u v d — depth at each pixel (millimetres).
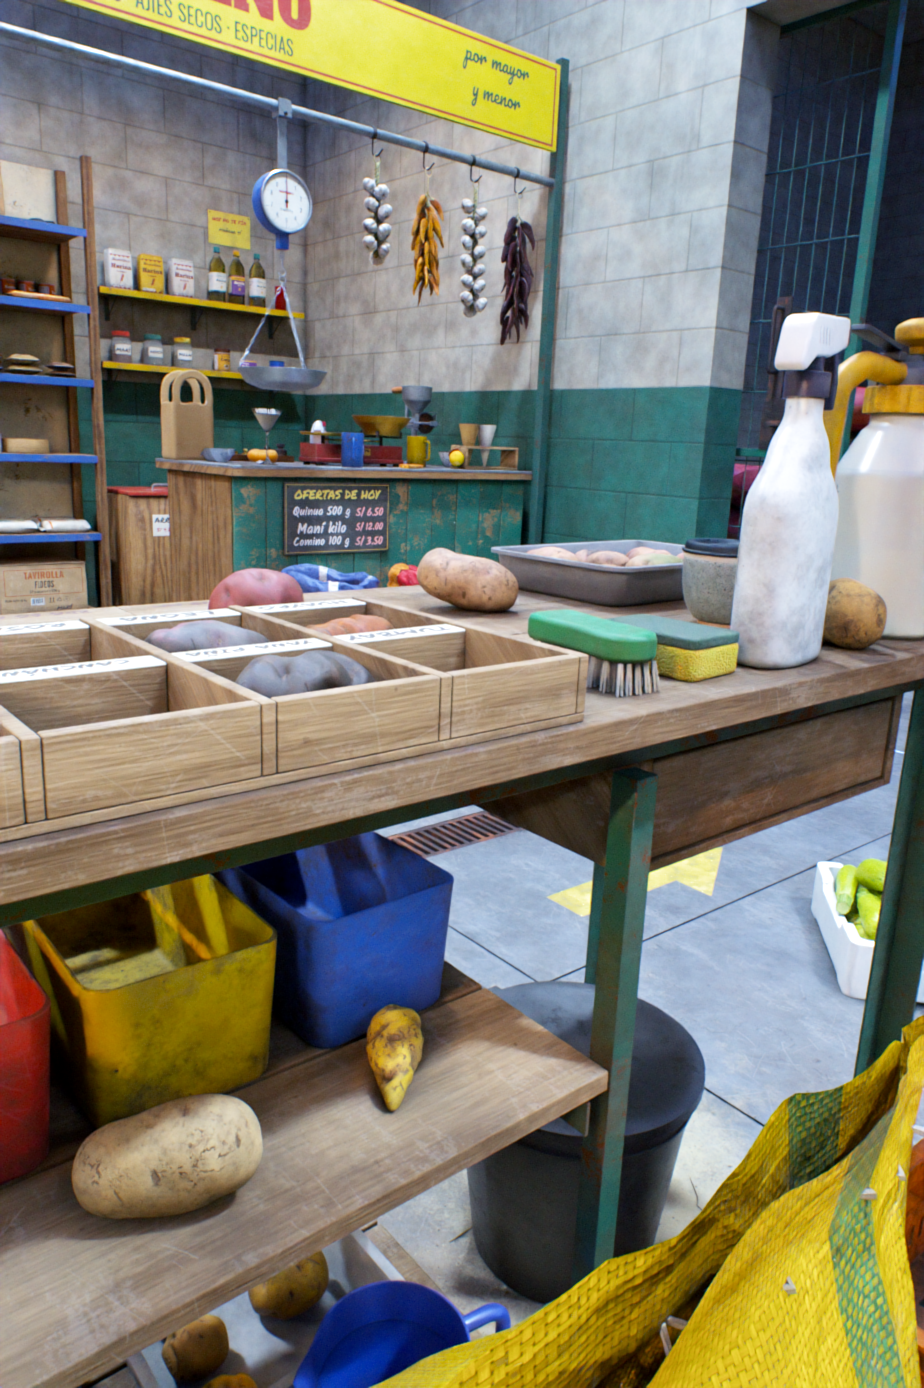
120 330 4901
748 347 9216
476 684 531
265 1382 865
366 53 3205
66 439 4820
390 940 763
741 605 758
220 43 2905
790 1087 1530
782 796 903
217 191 5060
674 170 3506
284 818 462
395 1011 735
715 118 3353
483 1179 1122
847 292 10052
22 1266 550
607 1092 752
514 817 877
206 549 3559
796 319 719
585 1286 280
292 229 3182
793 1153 369
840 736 949
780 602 744
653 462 3741
